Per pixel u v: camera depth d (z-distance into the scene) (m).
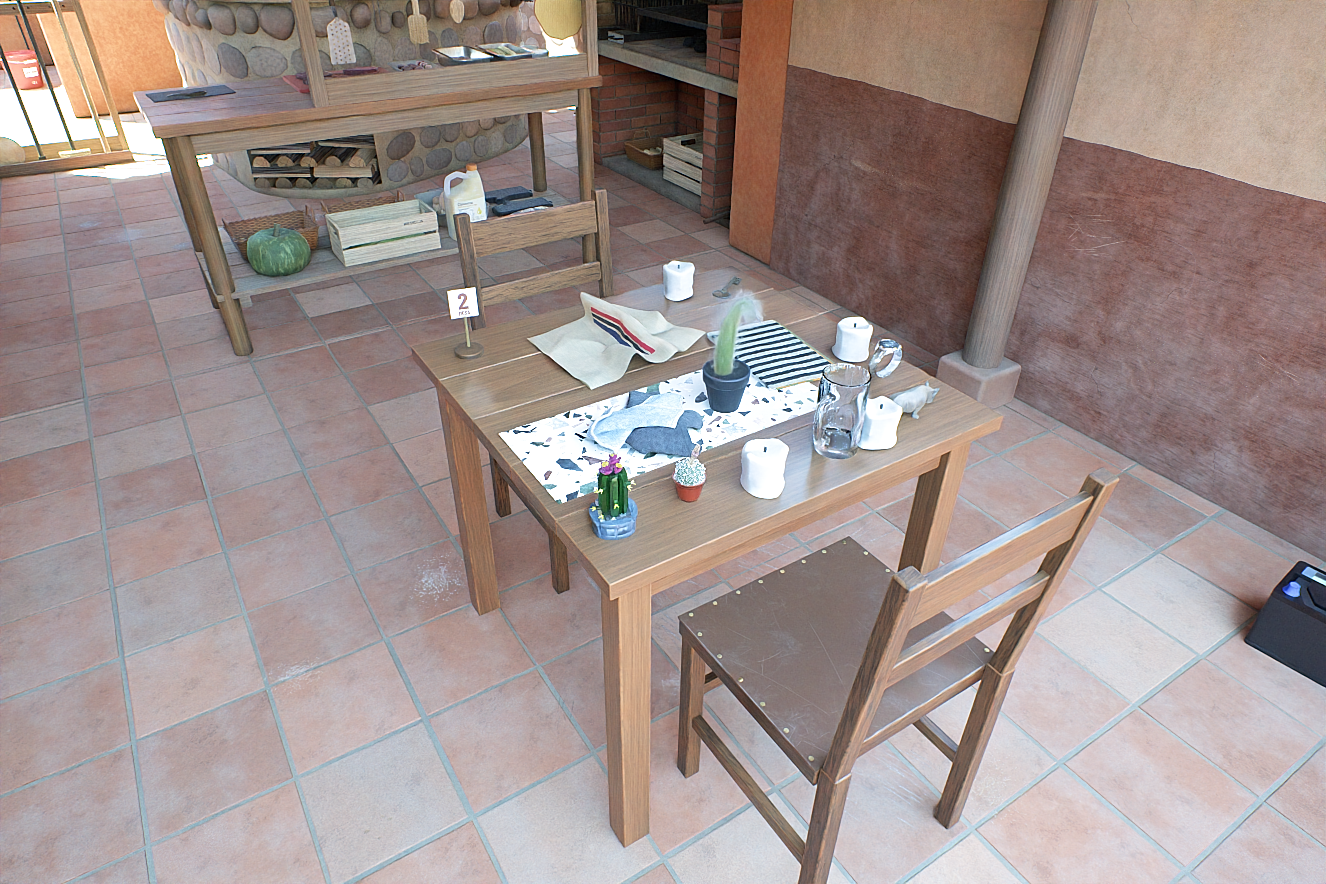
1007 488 2.611
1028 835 1.664
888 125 3.189
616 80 5.234
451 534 2.409
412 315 3.592
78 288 3.791
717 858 1.620
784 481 1.366
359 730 1.853
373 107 3.086
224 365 3.215
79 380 3.110
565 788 1.740
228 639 2.069
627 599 1.261
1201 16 2.204
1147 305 2.553
